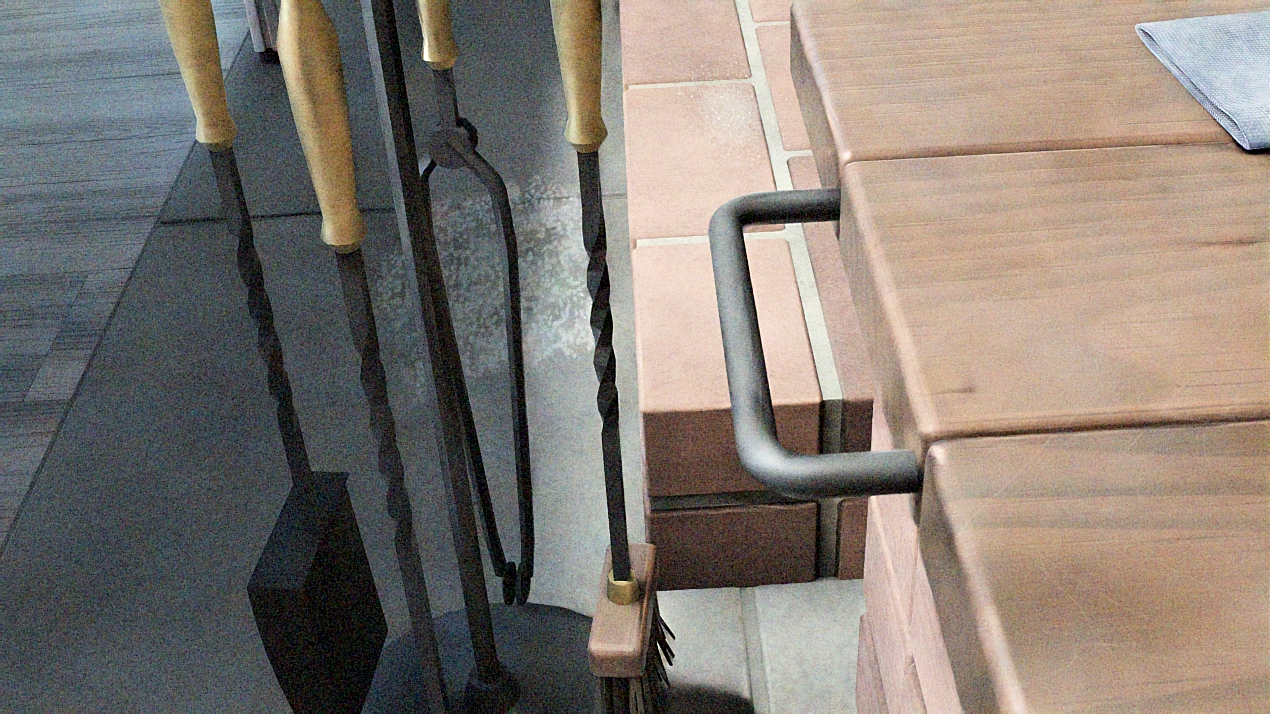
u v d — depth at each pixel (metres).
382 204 1.321
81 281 1.248
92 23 1.738
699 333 0.873
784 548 0.882
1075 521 0.285
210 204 1.338
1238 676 0.250
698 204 1.000
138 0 1.792
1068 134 0.417
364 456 1.024
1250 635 0.258
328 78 0.482
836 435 0.836
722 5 1.288
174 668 0.867
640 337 0.875
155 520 0.979
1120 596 0.268
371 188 1.347
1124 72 0.449
